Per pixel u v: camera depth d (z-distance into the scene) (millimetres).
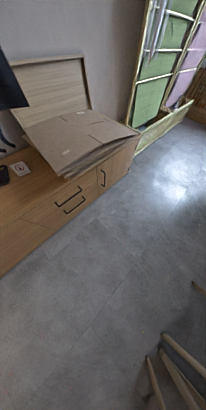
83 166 396
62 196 505
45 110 513
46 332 487
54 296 558
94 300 556
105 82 661
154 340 483
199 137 1438
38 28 352
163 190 947
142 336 490
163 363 444
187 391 304
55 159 351
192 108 1638
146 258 667
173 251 691
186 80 1182
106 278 608
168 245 710
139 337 488
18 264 627
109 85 693
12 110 423
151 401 387
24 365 429
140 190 939
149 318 524
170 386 408
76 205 684
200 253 688
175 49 737
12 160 523
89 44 480
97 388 404
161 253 683
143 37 516
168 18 551
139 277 614
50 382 408
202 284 601
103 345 471
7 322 498
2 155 532
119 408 377
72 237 719
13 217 373
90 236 726
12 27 316
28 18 324
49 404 376
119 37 543
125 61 657
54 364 435
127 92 842
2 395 380
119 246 699
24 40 350
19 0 291
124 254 675
